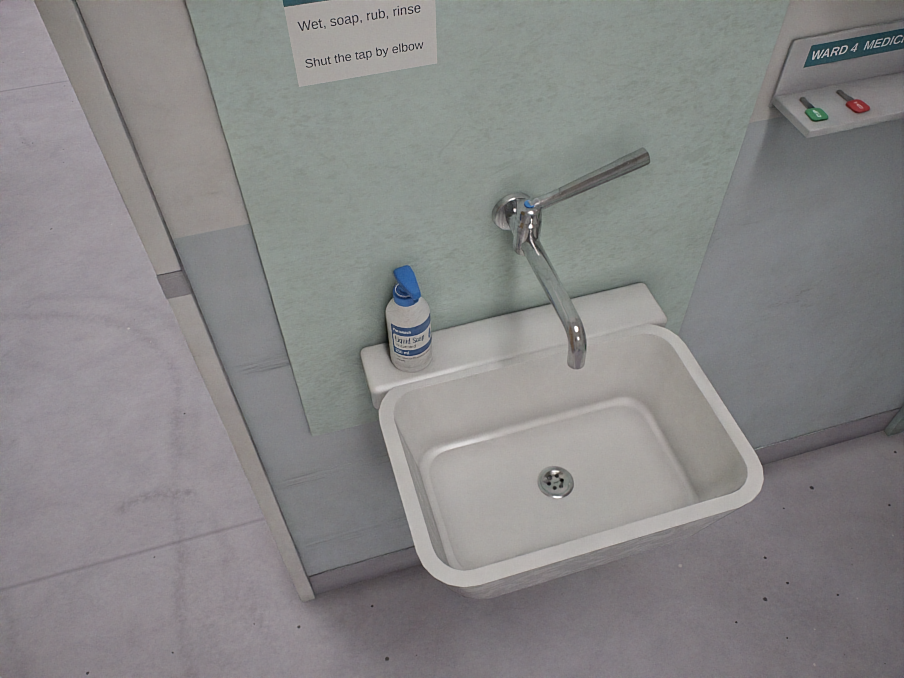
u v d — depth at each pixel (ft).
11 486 6.245
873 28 3.118
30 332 7.302
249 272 3.141
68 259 7.934
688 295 4.149
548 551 2.990
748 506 6.058
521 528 3.485
